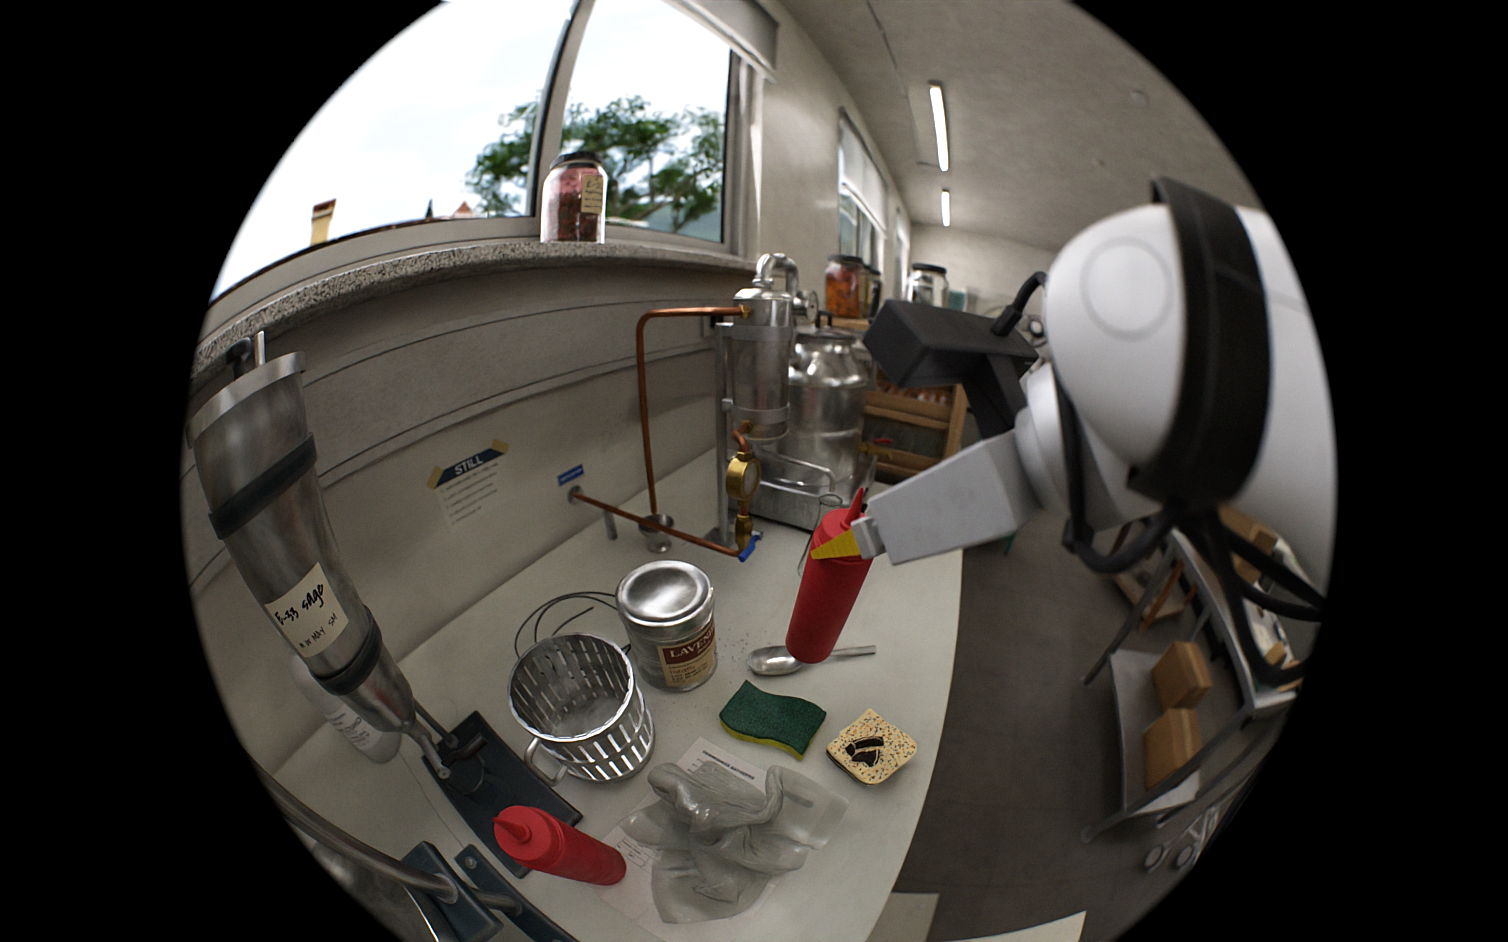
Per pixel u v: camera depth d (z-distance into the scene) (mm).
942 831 747
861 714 401
